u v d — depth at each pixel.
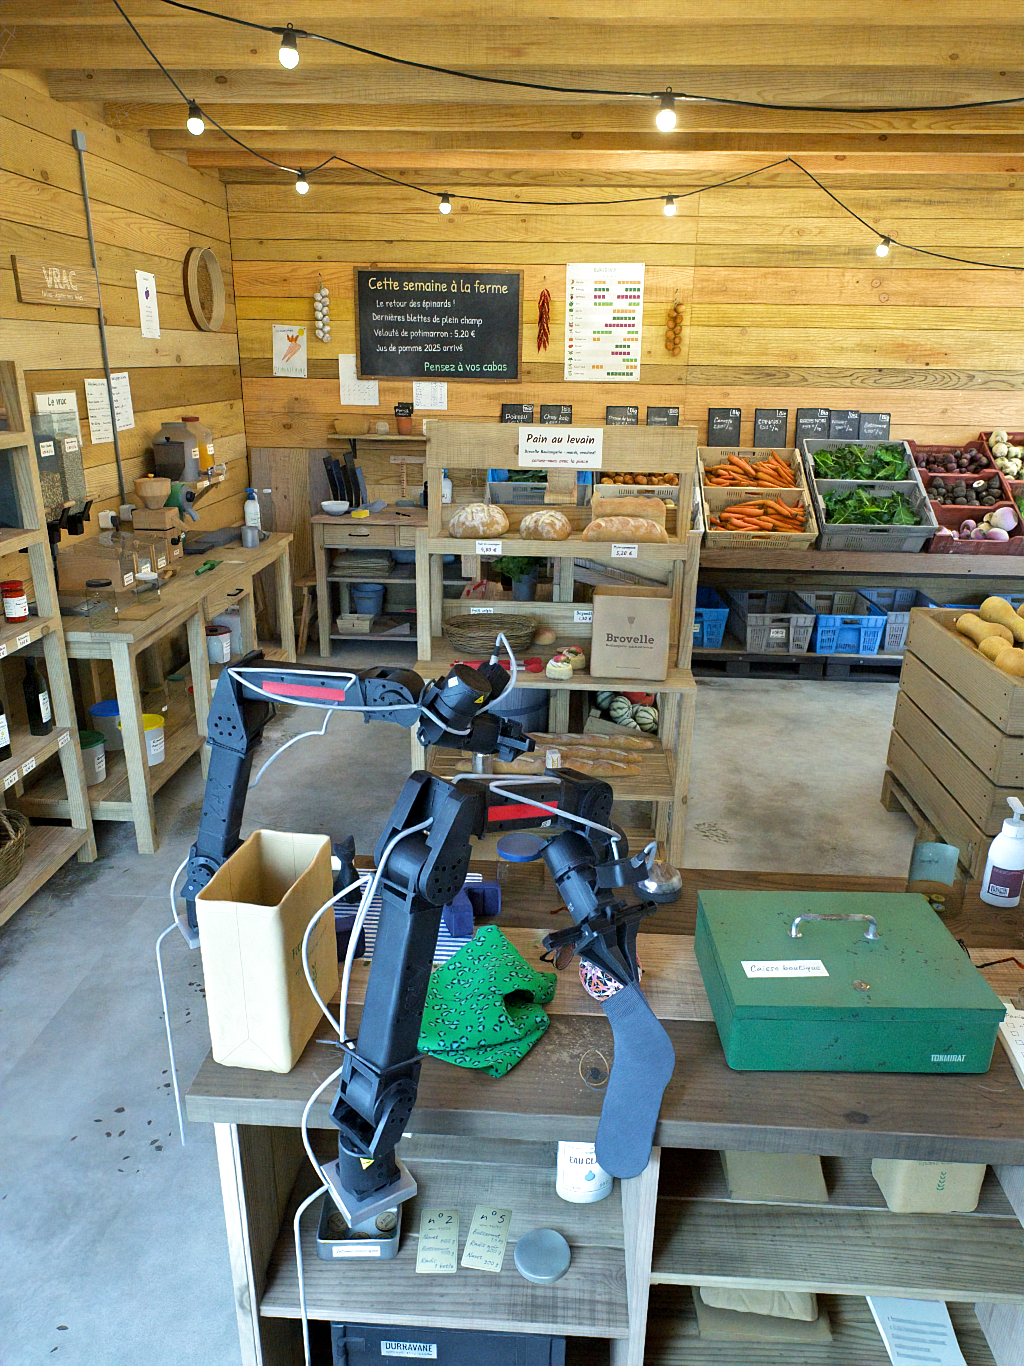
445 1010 1.321
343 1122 1.039
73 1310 1.861
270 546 4.735
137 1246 1.996
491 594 4.109
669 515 3.062
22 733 3.242
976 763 3.131
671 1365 1.418
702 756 4.496
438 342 5.792
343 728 4.760
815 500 5.282
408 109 4.072
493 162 4.956
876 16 2.697
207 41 3.213
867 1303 1.516
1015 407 5.751
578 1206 1.515
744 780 4.247
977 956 1.491
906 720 3.780
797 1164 1.426
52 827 3.438
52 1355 1.777
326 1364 1.665
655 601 2.720
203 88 3.674
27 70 3.554
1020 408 5.751
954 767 3.305
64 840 3.349
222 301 5.411
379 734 4.693
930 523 5.052
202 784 4.122
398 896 0.974
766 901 1.432
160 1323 1.839
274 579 6.237
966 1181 1.364
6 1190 2.123
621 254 5.585
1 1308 1.862
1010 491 5.336
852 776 4.306
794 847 3.671
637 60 3.164
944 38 3.098
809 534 5.105
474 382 5.870
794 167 4.890
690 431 2.922
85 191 3.964
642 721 3.587
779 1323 1.453
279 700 1.336
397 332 5.785
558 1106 1.180
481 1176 1.567
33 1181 2.147
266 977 1.177
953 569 5.214
